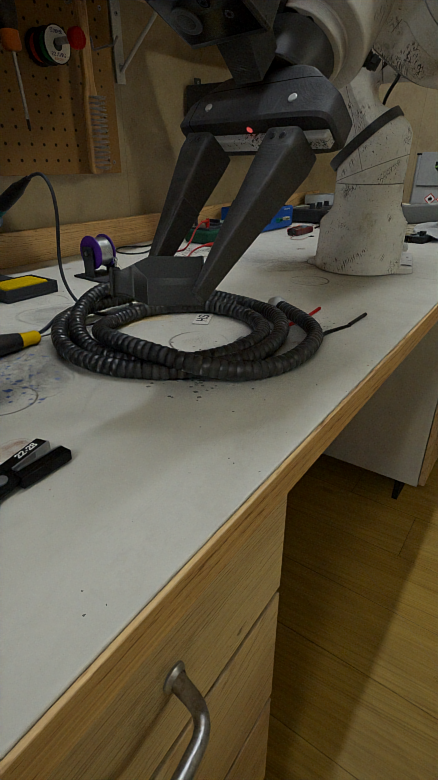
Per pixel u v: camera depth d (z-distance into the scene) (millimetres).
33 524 258
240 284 738
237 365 404
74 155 881
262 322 512
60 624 204
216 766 442
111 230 1010
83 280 761
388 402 1421
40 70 791
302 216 1383
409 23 341
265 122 295
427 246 1031
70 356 443
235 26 265
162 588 222
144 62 1003
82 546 244
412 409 1385
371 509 1503
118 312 547
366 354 477
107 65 892
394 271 792
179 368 401
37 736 168
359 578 1260
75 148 880
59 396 395
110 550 241
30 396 395
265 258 927
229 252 286
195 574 239
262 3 250
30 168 818
